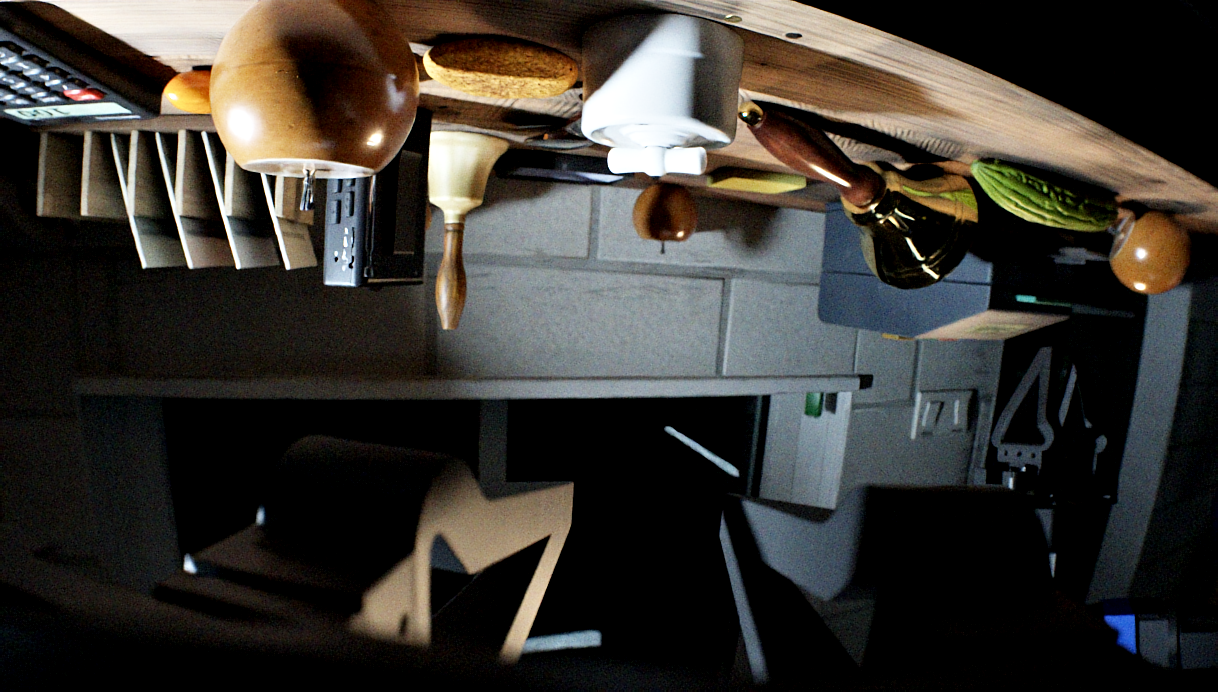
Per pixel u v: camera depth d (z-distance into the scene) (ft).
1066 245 1.640
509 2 0.687
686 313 2.737
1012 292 1.693
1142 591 5.004
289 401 13.410
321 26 0.569
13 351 1.871
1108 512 5.160
